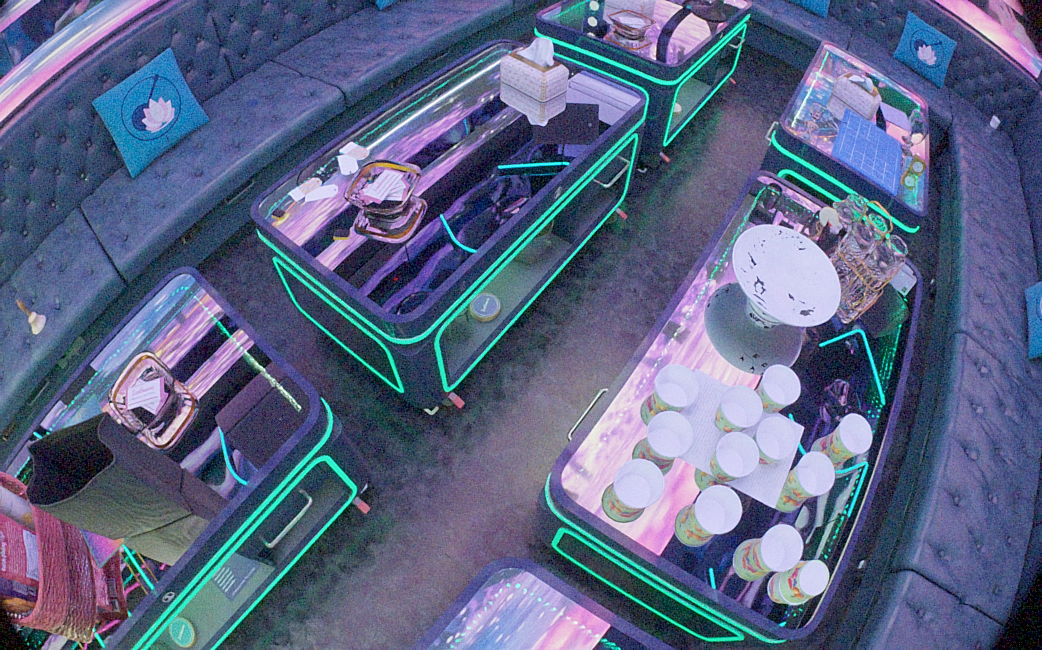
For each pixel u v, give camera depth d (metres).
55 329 1.376
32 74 1.334
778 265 1.239
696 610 0.970
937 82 2.514
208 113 2.024
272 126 1.925
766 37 2.957
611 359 1.848
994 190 1.953
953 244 1.799
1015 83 2.122
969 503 1.069
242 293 1.985
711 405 1.101
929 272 2.120
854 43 2.690
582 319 1.939
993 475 1.099
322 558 1.437
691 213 2.254
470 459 1.642
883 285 1.226
